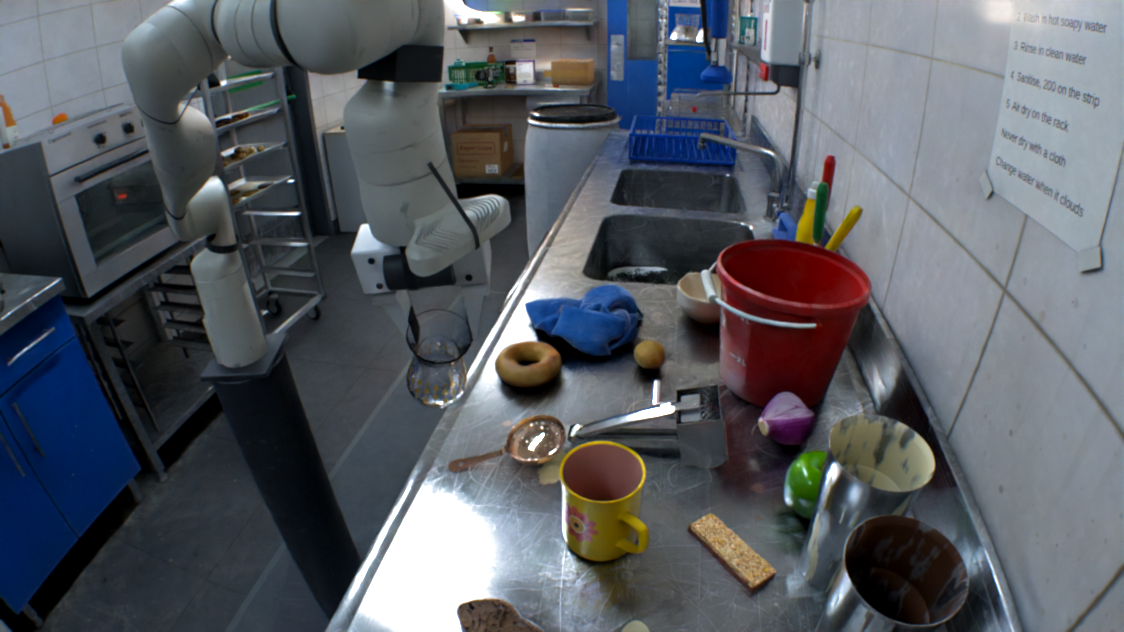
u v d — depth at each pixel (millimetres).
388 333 2729
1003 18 428
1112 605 239
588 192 1671
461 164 4352
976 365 512
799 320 686
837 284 811
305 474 1061
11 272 1551
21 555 1114
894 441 492
